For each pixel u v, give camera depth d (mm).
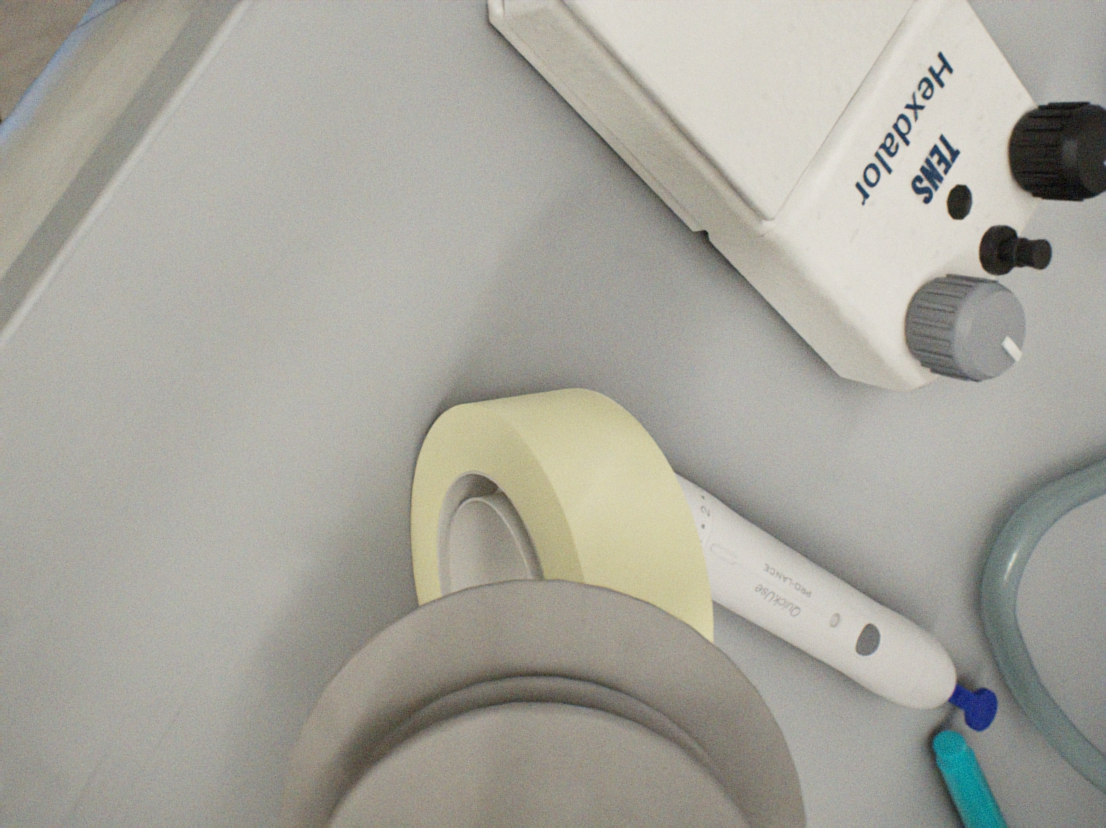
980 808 251
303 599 171
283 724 171
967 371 187
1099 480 279
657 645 88
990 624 262
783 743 89
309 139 163
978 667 262
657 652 87
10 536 148
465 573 168
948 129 197
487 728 76
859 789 244
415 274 174
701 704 87
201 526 161
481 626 88
